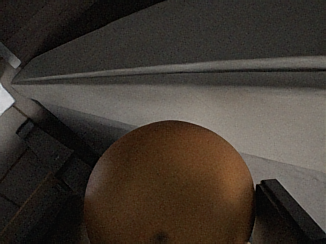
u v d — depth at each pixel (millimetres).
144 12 355
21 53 1001
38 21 1021
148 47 246
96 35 457
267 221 88
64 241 82
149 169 79
